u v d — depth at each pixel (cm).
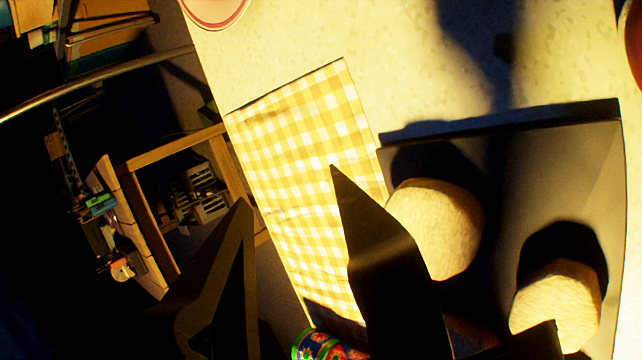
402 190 22.0
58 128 330.4
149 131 302.7
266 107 34.0
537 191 17.8
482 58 18.2
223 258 13.5
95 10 192.2
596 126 13.8
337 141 29.0
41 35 152.3
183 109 232.3
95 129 514.1
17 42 488.6
